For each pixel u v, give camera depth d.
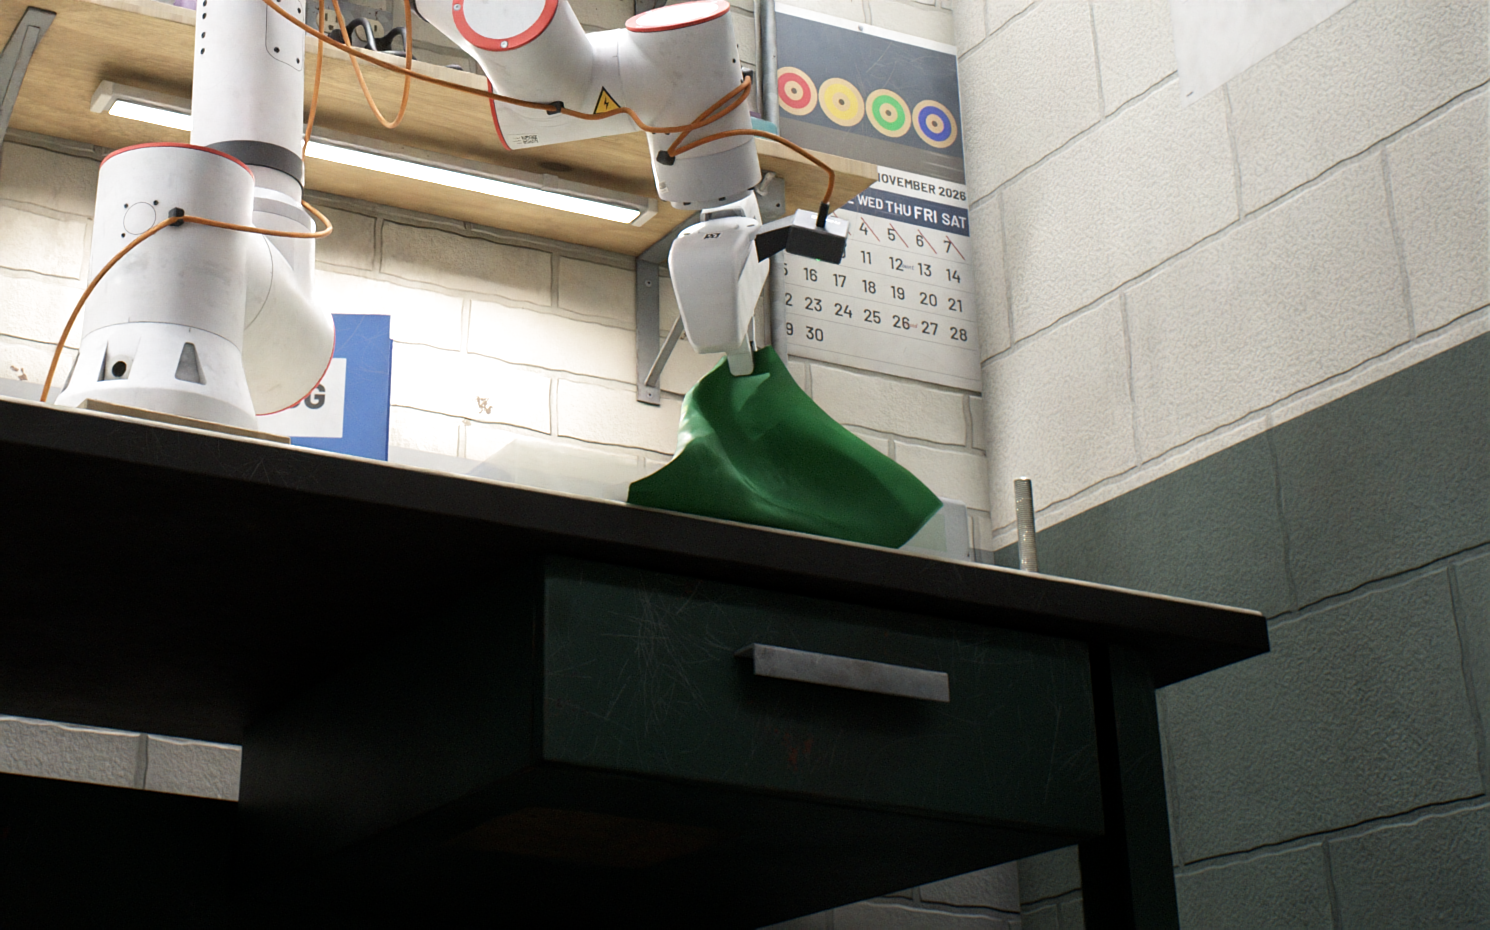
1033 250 2.890
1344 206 2.415
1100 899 1.892
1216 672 2.442
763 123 2.646
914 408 2.880
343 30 2.126
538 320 2.740
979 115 3.060
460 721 1.843
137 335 1.741
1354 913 2.207
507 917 2.271
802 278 2.898
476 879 2.107
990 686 1.858
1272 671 2.369
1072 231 2.826
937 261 2.984
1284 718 2.341
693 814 1.832
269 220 1.936
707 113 1.844
